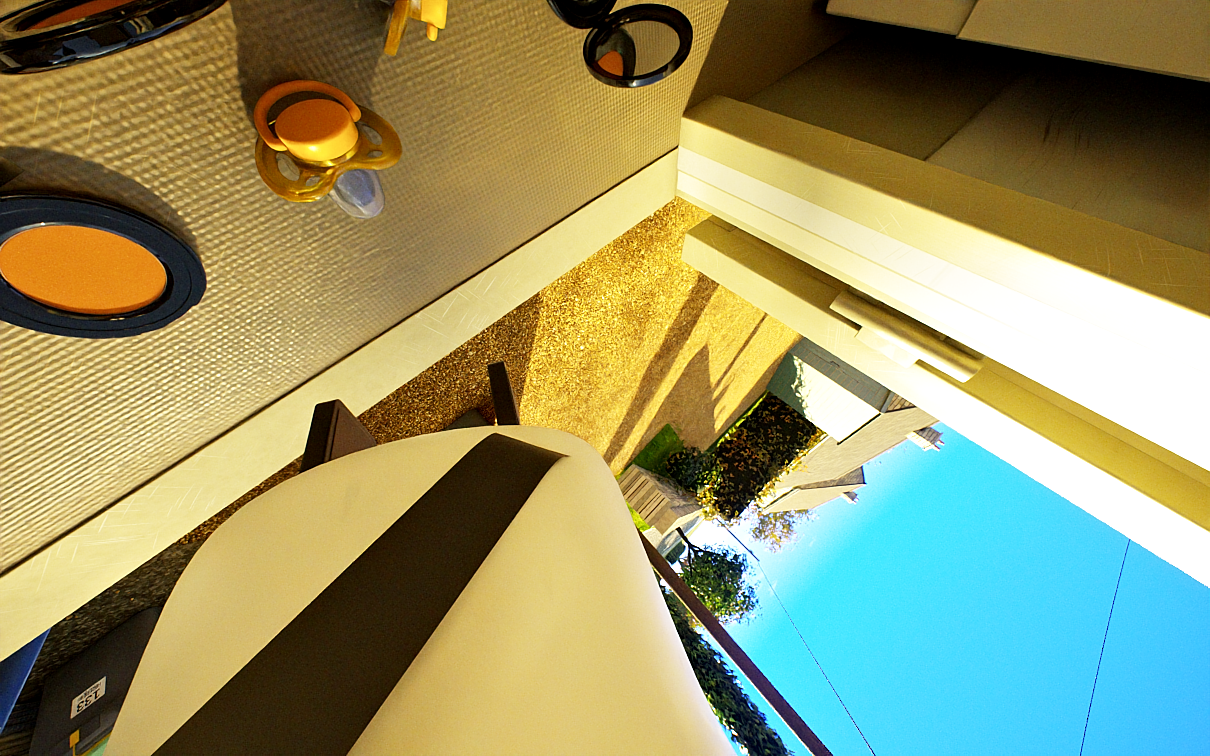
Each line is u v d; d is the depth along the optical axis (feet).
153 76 0.401
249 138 0.477
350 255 0.643
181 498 0.704
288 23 0.440
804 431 32.724
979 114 0.960
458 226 0.744
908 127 0.941
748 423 33.361
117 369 0.530
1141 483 0.754
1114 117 0.893
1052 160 0.836
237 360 0.627
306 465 0.225
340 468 0.175
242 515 0.171
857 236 0.816
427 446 0.183
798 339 27.086
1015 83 1.018
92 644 3.958
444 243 0.747
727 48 0.932
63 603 0.678
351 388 0.806
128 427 0.582
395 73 0.533
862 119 0.983
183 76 0.414
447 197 0.694
